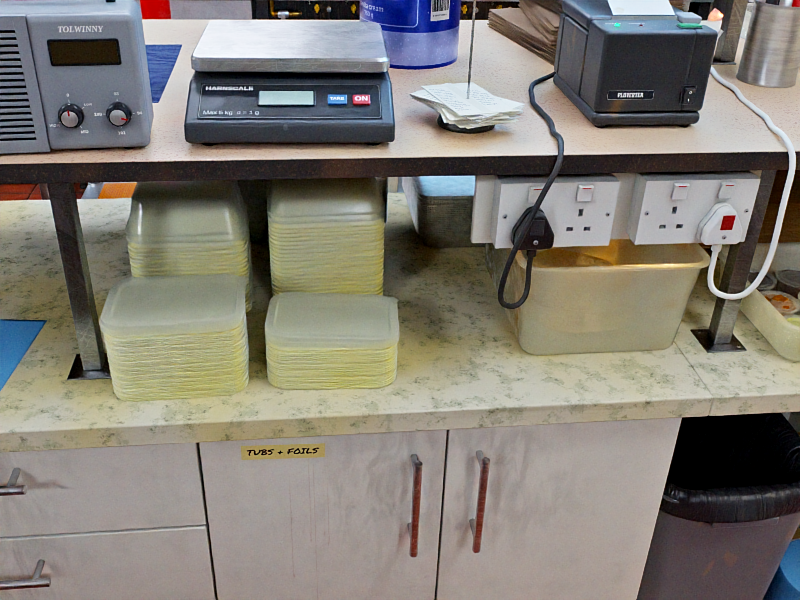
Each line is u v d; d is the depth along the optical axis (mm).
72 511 1127
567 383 1135
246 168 947
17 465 1078
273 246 1216
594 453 1179
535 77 1257
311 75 1021
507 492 1199
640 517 1256
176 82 1187
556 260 1339
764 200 1109
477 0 3263
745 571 1444
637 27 1013
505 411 1091
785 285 1332
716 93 1209
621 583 1327
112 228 1505
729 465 1614
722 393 1124
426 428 1090
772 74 1232
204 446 1096
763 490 1326
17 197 3686
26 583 1128
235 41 1054
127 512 1139
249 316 1261
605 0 1141
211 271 1221
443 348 1200
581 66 1084
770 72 1231
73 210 1012
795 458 1411
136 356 1042
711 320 1227
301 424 1064
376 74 1032
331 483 1153
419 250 1462
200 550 1190
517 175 1027
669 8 1068
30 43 876
